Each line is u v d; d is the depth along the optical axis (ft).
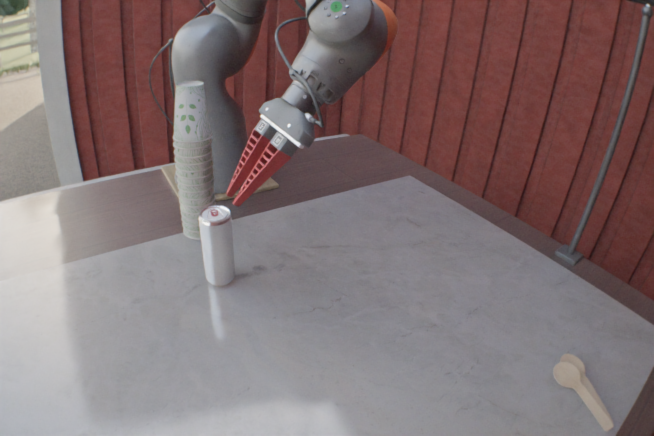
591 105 4.339
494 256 2.883
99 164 6.000
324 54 1.912
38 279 2.115
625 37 3.764
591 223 4.702
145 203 3.101
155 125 6.288
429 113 6.609
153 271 2.369
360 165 4.176
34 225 2.624
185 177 2.486
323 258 2.689
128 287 2.206
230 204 3.222
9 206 2.804
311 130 2.010
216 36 2.730
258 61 6.917
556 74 4.639
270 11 6.631
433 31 6.060
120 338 1.858
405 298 2.401
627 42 3.764
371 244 2.890
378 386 1.811
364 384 1.816
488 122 5.702
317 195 3.499
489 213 3.505
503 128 5.580
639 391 1.746
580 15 4.145
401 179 3.941
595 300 2.474
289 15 6.826
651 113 3.767
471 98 5.903
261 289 2.352
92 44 5.073
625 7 3.633
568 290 2.565
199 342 1.930
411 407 1.712
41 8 4.219
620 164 4.205
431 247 2.923
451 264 2.753
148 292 2.197
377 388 1.800
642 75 3.690
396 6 6.613
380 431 1.590
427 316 2.273
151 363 1.759
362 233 3.009
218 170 3.227
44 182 8.892
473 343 2.097
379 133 7.849
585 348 2.068
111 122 5.778
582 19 4.142
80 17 4.758
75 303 2.009
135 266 2.385
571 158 4.751
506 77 5.246
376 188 3.708
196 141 2.379
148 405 1.550
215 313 2.129
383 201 3.494
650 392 1.739
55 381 1.529
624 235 4.336
